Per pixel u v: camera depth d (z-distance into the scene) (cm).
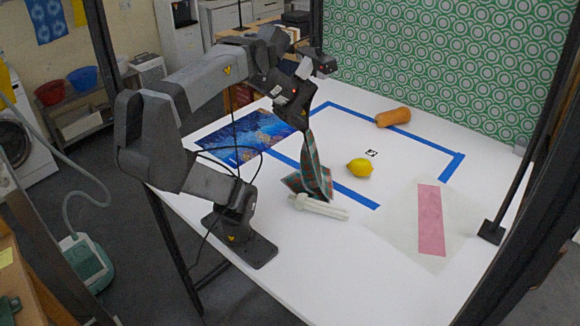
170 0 274.2
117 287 161.7
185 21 304.6
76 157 256.1
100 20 69.3
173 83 43.4
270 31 61.3
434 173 91.2
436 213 79.1
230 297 159.3
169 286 163.7
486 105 101.1
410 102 121.5
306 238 74.7
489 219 76.6
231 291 162.0
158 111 38.9
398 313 59.3
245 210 66.9
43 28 197.4
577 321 132.7
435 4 96.7
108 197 168.9
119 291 159.8
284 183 88.7
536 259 22.8
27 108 202.6
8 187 80.5
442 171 91.8
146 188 100.2
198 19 305.1
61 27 207.1
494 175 89.7
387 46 116.7
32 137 213.8
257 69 57.1
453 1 92.2
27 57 228.8
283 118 70.3
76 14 224.8
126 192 221.2
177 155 44.2
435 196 83.7
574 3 68.2
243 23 328.5
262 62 56.8
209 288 163.3
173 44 302.5
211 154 100.5
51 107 233.5
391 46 115.6
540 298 146.2
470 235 73.0
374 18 114.5
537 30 78.6
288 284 65.4
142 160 42.1
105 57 74.2
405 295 62.2
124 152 43.7
